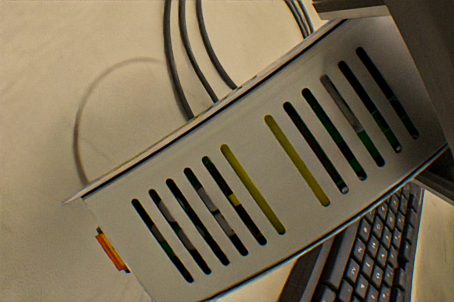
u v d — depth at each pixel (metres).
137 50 0.228
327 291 0.202
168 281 0.109
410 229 0.282
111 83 0.209
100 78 0.206
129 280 0.165
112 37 0.222
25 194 0.158
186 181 0.114
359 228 0.247
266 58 0.299
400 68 0.104
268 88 0.113
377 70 0.106
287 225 0.104
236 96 0.115
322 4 0.119
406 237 0.275
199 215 0.111
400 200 0.293
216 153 0.114
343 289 0.210
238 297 0.193
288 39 0.328
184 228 0.112
